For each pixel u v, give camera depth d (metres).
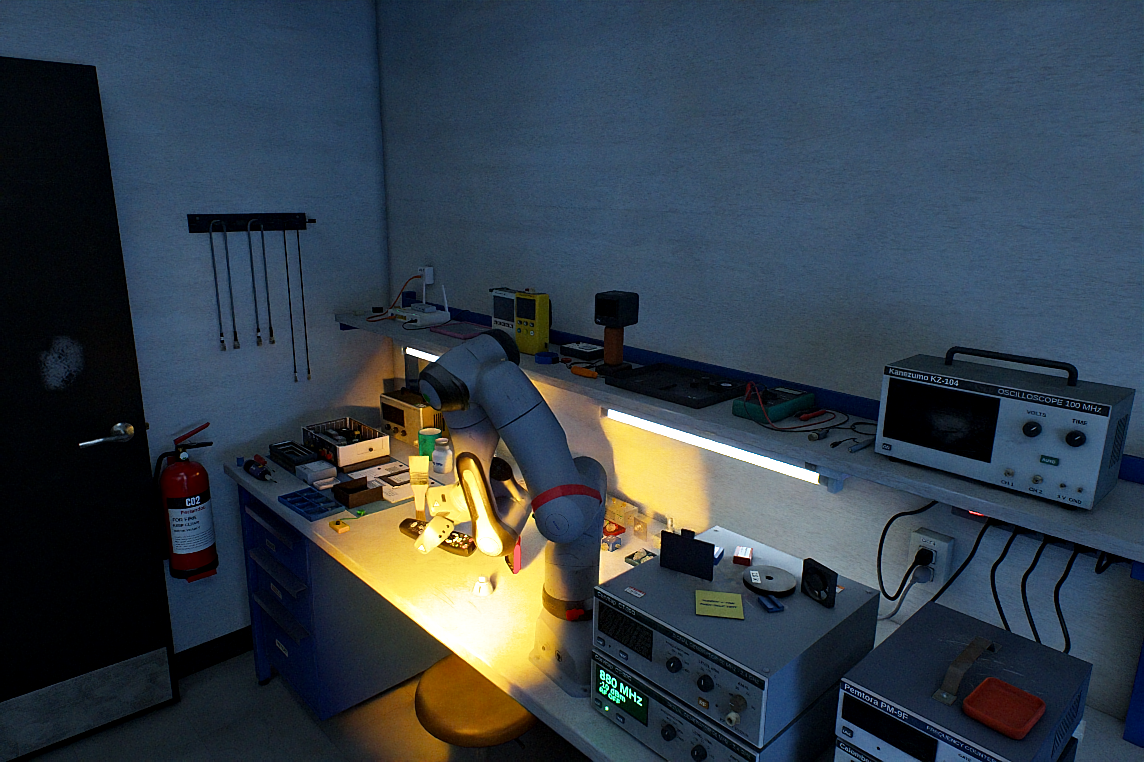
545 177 2.264
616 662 1.309
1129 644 1.351
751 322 1.813
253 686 2.726
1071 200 1.306
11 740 2.342
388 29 2.752
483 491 1.596
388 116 2.846
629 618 1.252
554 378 1.872
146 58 2.336
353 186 2.862
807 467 1.416
